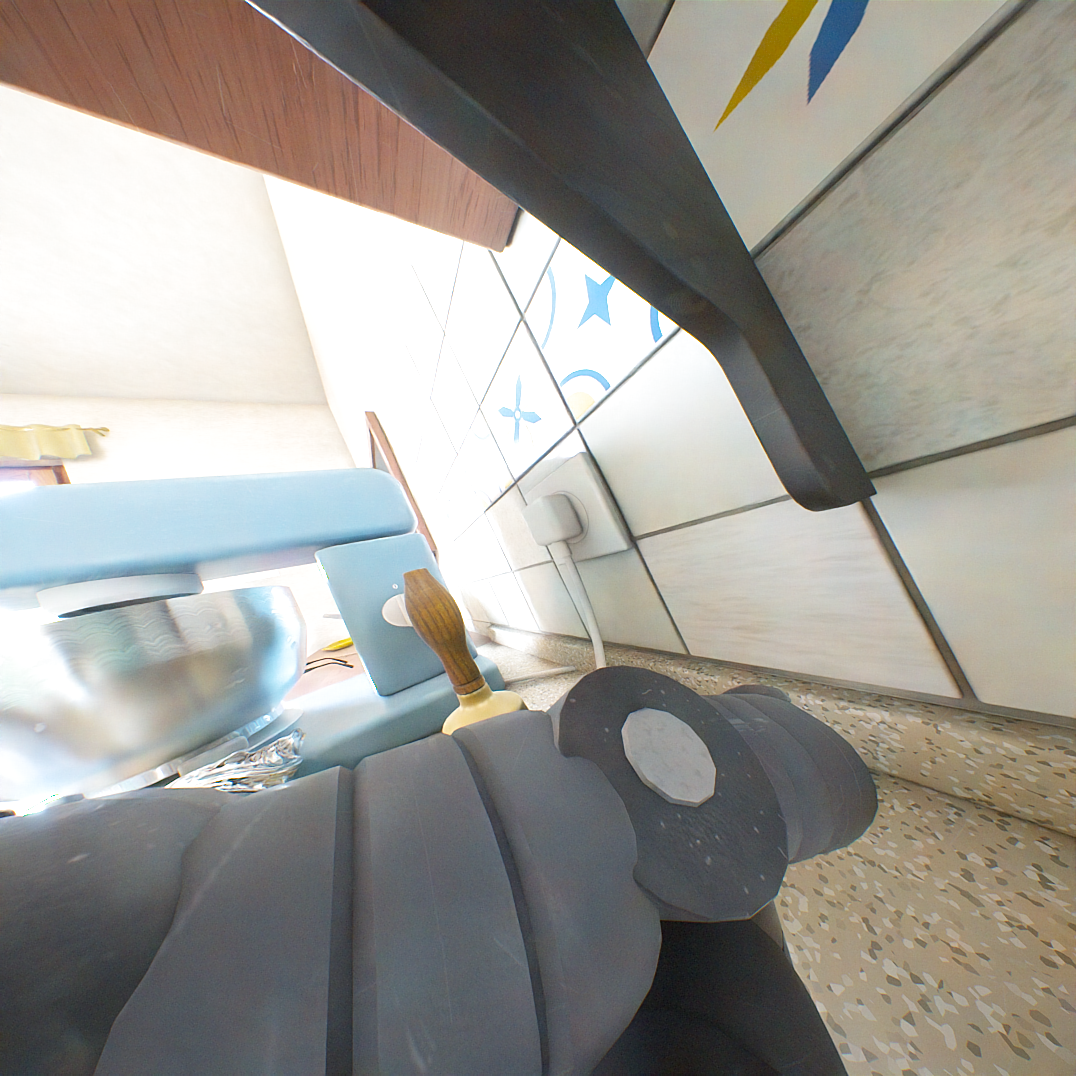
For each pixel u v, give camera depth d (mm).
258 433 1435
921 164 68
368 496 285
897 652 102
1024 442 70
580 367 166
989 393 72
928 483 84
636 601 199
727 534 134
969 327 71
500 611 447
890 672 106
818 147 78
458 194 146
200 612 203
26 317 902
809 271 88
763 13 78
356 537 277
